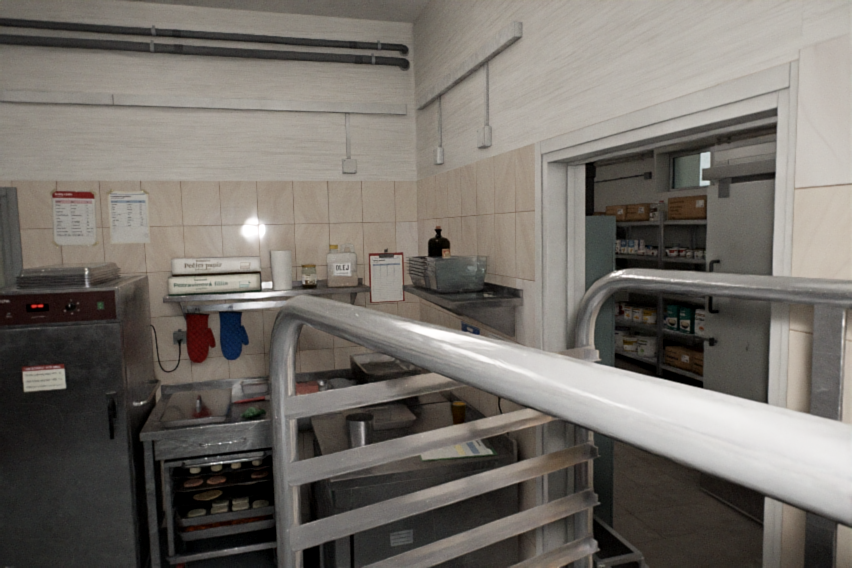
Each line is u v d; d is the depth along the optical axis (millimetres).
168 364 3453
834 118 1014
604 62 1745
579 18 1863
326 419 2902
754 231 3406
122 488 2651
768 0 1192
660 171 7517
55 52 3168
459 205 3009
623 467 4338
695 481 4075
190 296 3192
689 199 6320
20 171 3170
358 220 3690
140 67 3287
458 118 2974
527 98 2234
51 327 2521
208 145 3417
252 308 3552
